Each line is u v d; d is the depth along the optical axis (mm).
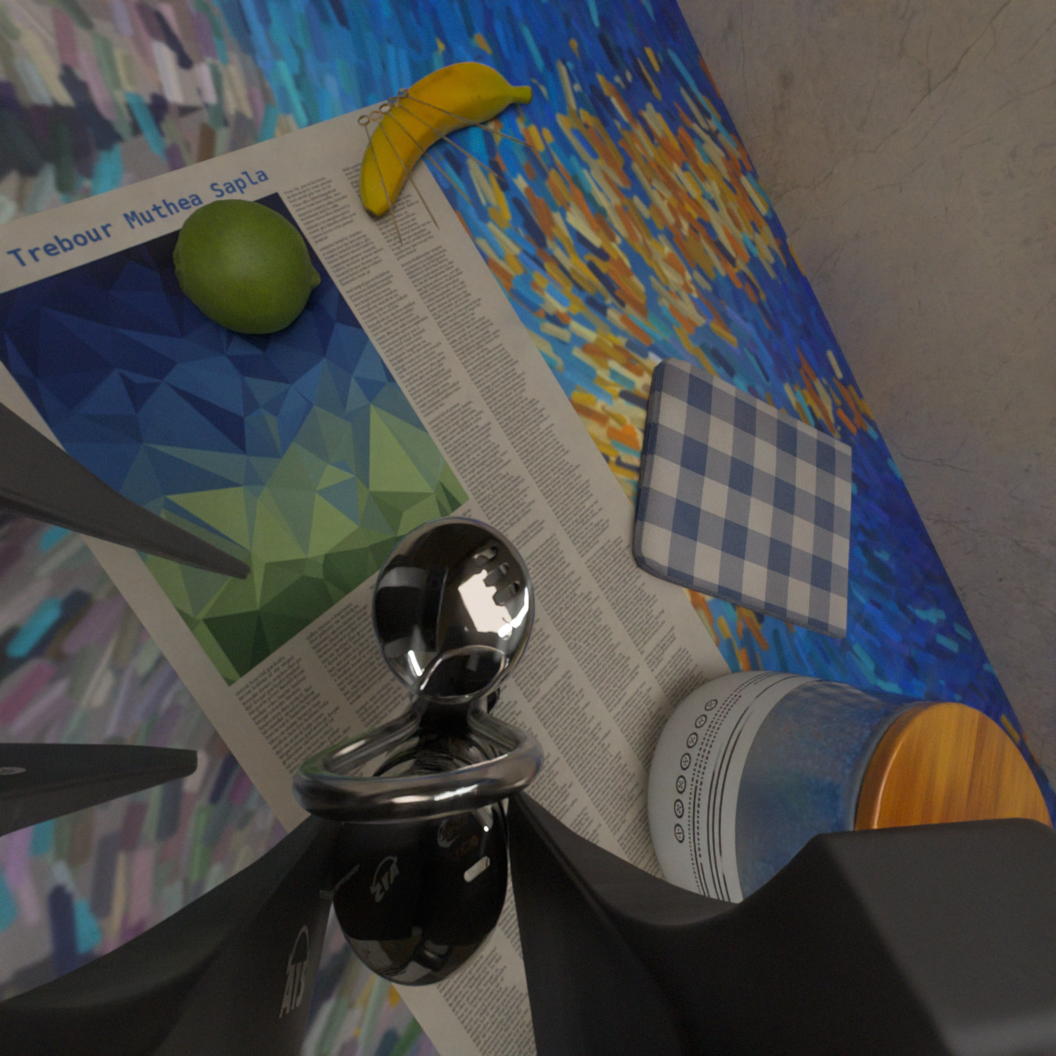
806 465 487
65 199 306
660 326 463
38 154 305
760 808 273
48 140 308
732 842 283
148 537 114
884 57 435
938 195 442
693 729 338
